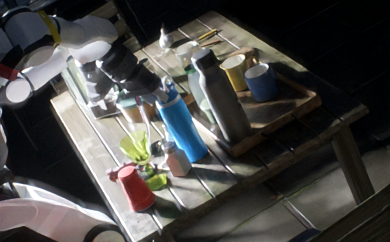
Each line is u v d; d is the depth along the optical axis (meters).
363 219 1.924
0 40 2.011
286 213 3.386
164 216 2.306
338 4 4.801
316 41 4.522
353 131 3.674
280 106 2.526
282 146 2.354
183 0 5.880
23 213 2.467
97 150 2.796
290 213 3.375
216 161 2.431
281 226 3.329
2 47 2.005
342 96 2.442
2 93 2.649
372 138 3.580
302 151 2.327
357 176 2.482
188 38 3.267
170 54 3.208
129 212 2.395
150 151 2.605
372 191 2.516
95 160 2.743
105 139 2.840
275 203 3.477
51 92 5.475
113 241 2.612
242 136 2.437
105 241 2.599
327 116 2.386
